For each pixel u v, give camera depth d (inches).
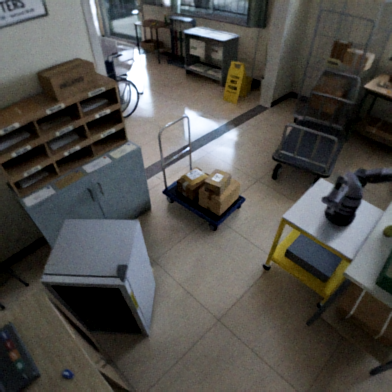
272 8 152.07
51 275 55.75
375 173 57.43
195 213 104.59
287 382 70.96
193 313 84.64
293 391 69.44
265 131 150.82
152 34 236.53
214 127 154.59
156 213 112.36
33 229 96.61
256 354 76.09
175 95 183.72
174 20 209.67
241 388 70.57
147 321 77.58
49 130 71.23
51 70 66.36
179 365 74.89
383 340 66.83
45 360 43.18
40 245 102.54
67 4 64.08
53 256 58.85
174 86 193.83
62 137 78.51
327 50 145.03
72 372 41.99
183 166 131.87
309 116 145.63
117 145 88.88
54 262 57.83
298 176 125.15
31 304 49.71
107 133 83.40
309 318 82.18
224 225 107.20
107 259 57.99
